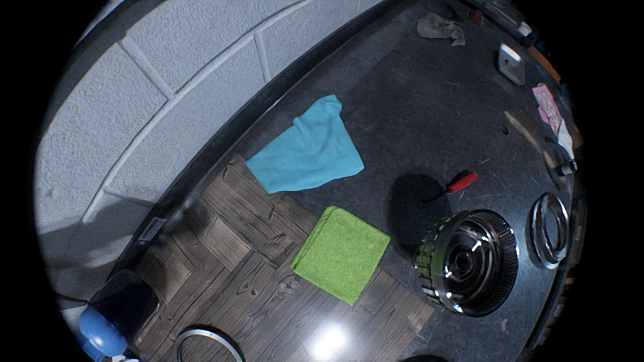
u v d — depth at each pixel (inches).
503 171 19.12
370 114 20.89
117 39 6.22
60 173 6.96
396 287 16.60
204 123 15.70
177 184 16.69
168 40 8.62
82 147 7.74
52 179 6.55
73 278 10.25
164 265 17.32
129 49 7.18
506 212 17.95
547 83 23.61
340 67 22.62
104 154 9.38
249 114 19.20
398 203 18.54
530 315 14.69
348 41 23.83
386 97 21.45
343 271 16.84
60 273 8.90
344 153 19.10
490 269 11.26
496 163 19.38
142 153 12.10
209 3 8.81
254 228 18.14
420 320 15.73
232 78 14.90
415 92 21.67
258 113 20.28
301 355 15.29
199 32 9.83
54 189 6.94
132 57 7.61
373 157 19.68
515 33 29.20
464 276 11.36
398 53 23.35
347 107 21.13
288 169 19.21
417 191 18.78
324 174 18.33
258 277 17.09
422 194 18.69
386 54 23.26
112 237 13.13
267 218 18.34
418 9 26.72
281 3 12.71
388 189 18.88
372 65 22.71
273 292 16.76
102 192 10.56
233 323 16.05
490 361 13.86
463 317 15.58
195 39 9.96
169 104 11.86
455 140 20.09
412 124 20.57
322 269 16.92
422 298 16.34
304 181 18.29
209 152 17.90
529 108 21.62
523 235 17.19
